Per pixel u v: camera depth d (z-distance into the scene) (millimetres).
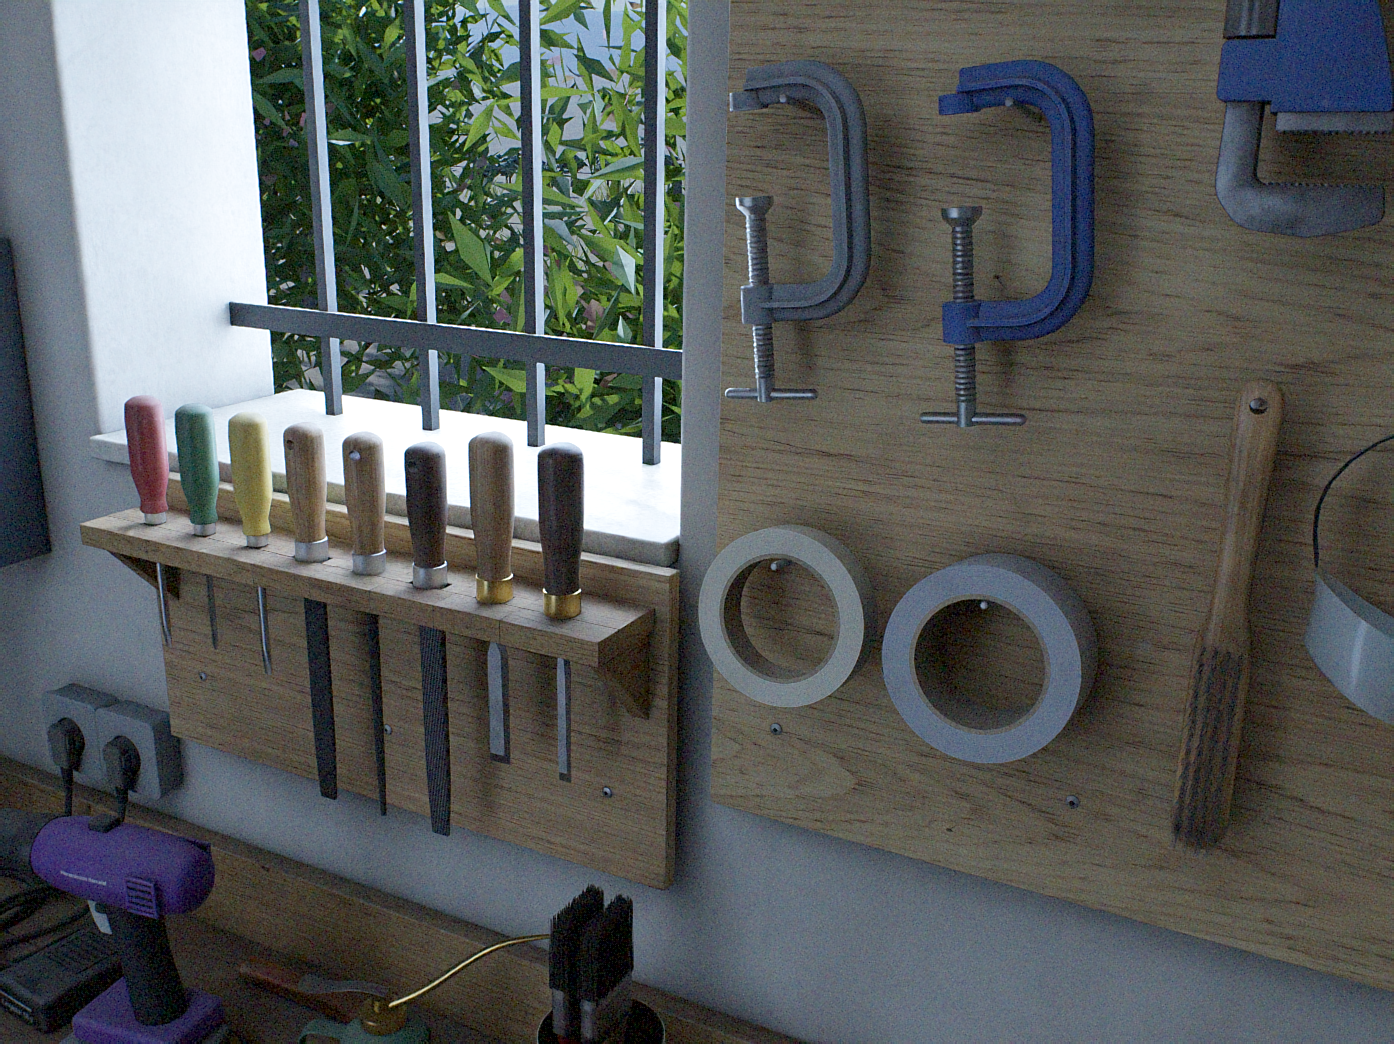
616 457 1162
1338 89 601
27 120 1150
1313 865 754
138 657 1267
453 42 4318
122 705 1279
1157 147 697
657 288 1096
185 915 1296
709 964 1030
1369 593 703
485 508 901
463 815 1064
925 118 750
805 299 769
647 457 1139
